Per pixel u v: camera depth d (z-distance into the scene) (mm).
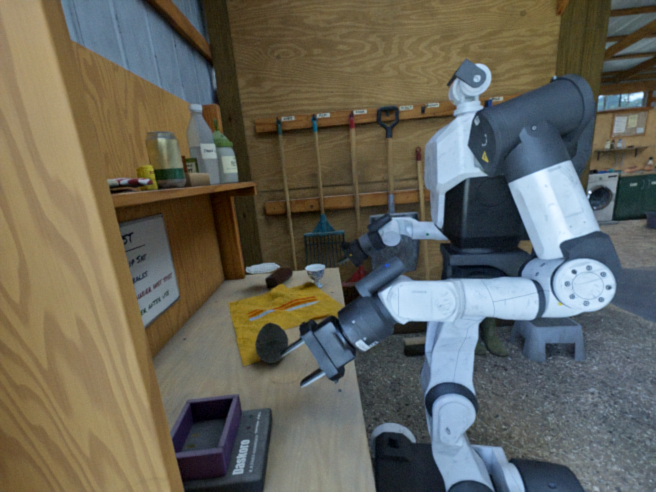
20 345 246
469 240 689
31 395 258
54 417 263
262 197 2080
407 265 2098
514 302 472
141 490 282
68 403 260
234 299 1128
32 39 195
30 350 247
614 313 2386
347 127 1975
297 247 2165
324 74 1900
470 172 611
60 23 203
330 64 1887
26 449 271
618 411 1498
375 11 1821
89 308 239
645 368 1771
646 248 3833
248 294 1166
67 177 215
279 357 701
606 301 426
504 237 671
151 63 1248
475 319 736
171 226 934
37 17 192
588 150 600
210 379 678
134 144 785
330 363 529
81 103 214
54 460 274
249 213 2105
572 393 1631
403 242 2074
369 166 2034
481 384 1747
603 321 2289
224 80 1905
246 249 2167
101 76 687
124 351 248
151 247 810
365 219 2119
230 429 452
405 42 1860
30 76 200
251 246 2161
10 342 246
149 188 599
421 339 2032
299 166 2032
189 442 475
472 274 746
